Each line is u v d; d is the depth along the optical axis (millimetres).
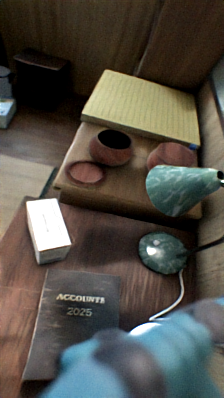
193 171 381
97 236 622
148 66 1035
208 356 68
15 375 418
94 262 578
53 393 53
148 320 524
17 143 1671
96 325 475
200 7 864
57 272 523
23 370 423
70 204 730
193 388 69
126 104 880
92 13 1578
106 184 660
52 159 1656
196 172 376
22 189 1448
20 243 564
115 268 581
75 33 1674
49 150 1701
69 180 624
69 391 51
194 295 585
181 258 611
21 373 421
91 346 94
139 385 54
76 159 691
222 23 886
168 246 621
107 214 670
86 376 54
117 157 650
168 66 1020
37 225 466
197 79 1052
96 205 711
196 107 1062
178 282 597
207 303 80
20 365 425
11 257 540
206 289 564
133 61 1787
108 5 1542
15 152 1618
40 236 453
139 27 1590
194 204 409
